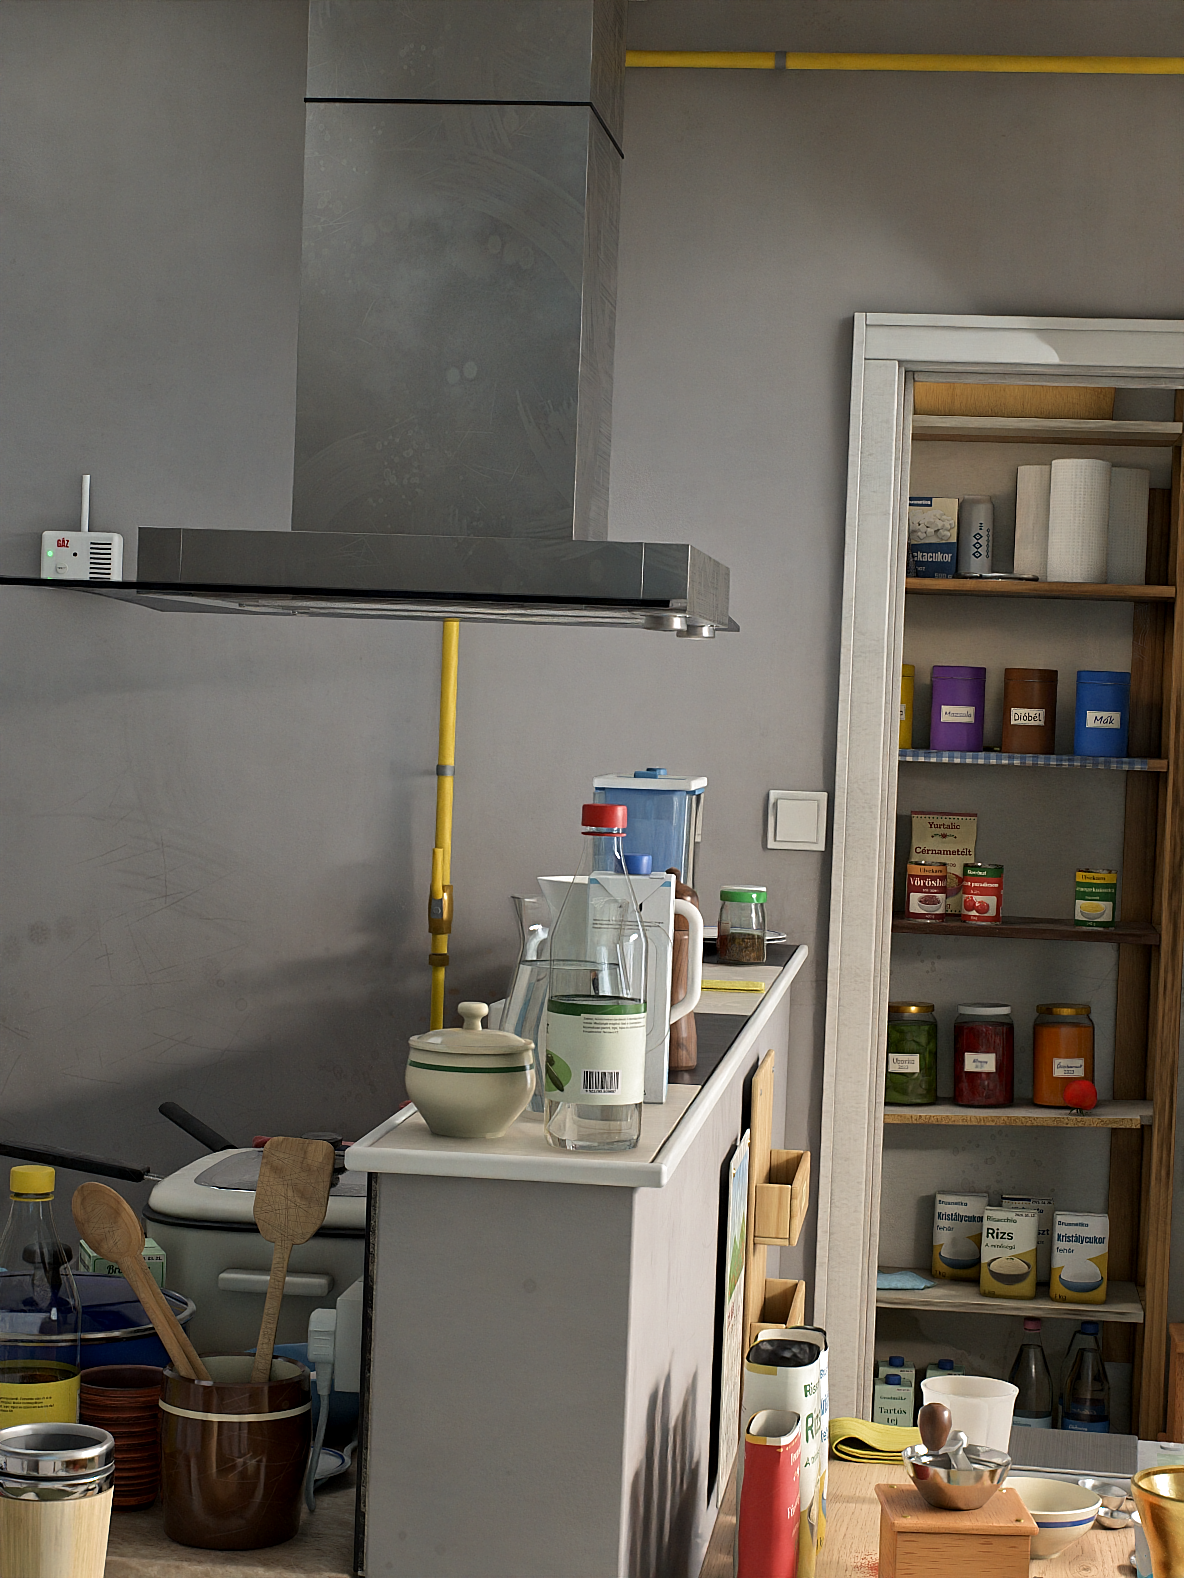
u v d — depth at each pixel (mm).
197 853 4229
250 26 4191
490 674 4174
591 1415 2157
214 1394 2219
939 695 5729
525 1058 2242
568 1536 2161
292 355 4195
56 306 4233
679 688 4144
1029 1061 5908
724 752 4139
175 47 4204
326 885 4208
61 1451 2030
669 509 4139
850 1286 4124
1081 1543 2484
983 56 4017
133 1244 2209
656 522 4142
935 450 5900
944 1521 2193
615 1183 2140
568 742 4164
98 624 4237
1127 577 5738
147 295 4217
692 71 4121
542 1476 2162
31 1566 2030
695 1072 2680
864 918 4109
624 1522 2163
